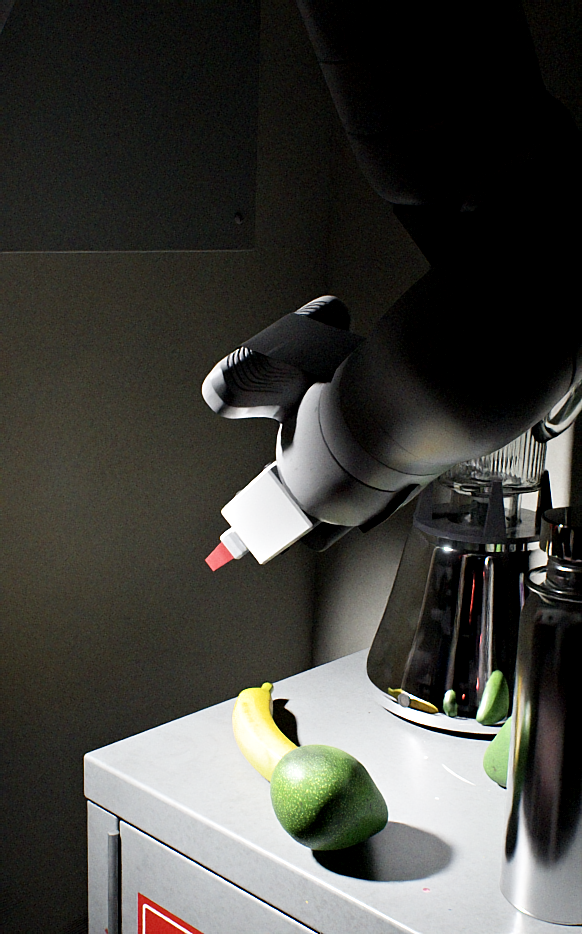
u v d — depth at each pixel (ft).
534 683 2.313
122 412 3.692
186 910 2.840
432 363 1.409
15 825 3.669
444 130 1.286
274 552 2.168
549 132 1.350
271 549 2.170
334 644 4.484
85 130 3.050
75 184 3.057
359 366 1.642
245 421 4.092
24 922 3.762
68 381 3.523
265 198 3.976
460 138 1.290
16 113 2.897
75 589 3.679
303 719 3.282
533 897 2.385
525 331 1.377
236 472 4.103
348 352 1.861
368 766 3.018
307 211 4.133
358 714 3.326
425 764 3.040
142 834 2.922
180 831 2.802
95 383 3.597
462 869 2.561
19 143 2.918
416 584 3.274
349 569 4.378
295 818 2.478
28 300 3.373
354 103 1.314
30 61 2.900
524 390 1.393
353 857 2.594
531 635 2.308
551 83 3.548
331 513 1.937
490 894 2.471
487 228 1.367
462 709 3.170
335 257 4.215
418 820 2.760
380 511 1.911
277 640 4.414
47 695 3.671
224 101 3.371
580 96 3.490
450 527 3.264
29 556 3.531
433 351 1.403
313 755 2.516
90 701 3.802
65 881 3.858
